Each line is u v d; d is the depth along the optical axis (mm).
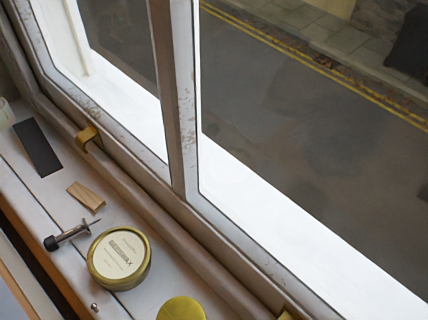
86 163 672
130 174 592
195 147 415
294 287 411
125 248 529
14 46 627
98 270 508
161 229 549
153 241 576
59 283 600
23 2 556
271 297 440
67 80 631
